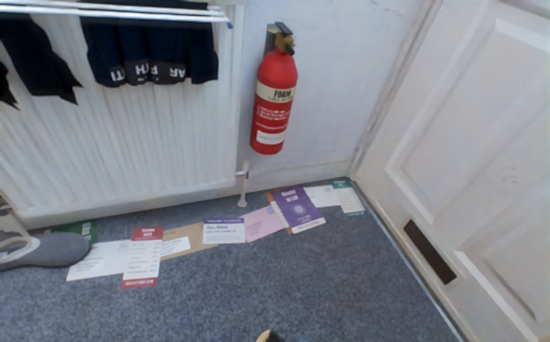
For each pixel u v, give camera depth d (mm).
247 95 822
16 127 574
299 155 1100
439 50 784
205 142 777
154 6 460
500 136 678
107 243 886
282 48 641
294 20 708
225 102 709
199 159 809
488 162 710
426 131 870
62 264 804
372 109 1053
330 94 928
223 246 947
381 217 1111
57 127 602
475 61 703
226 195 1097
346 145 1157
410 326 848
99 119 627
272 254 953
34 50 446
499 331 735
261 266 916
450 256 843
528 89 610
